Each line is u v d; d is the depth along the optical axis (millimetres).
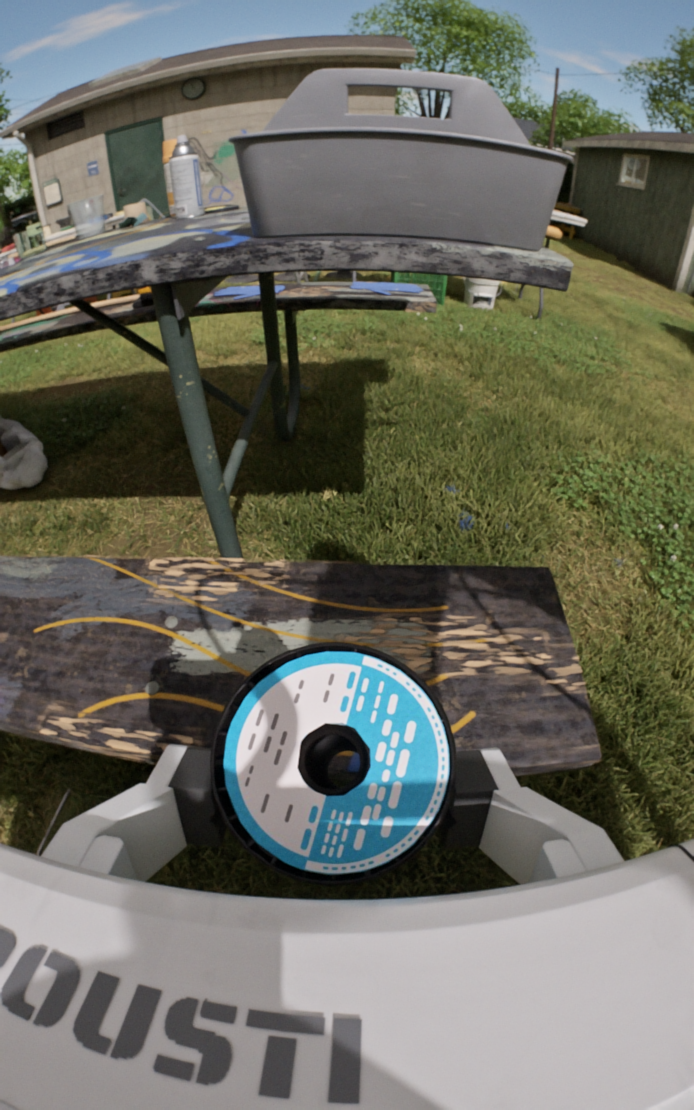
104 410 1597
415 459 1365
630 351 2184
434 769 78
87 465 1364
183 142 610
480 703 384
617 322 2650
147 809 73
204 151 4246
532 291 2911
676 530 1124
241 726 85
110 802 71
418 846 71
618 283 3970
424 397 1613
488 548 1075
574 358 2025
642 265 4928
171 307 461
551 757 345
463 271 397
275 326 1056
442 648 424
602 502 1202
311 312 2307
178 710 378
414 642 428
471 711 379
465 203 347
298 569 491
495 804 80
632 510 1192
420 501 1153
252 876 626
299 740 83
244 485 1297
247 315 2321
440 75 299
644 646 914
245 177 335
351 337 2071
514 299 2647
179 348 504
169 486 1302
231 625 441
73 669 400
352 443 1396
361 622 444
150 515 1215
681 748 731
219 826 83
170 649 421
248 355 1960
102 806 69
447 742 83
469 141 292
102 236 720
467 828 83
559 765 345
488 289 2402
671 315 3104
